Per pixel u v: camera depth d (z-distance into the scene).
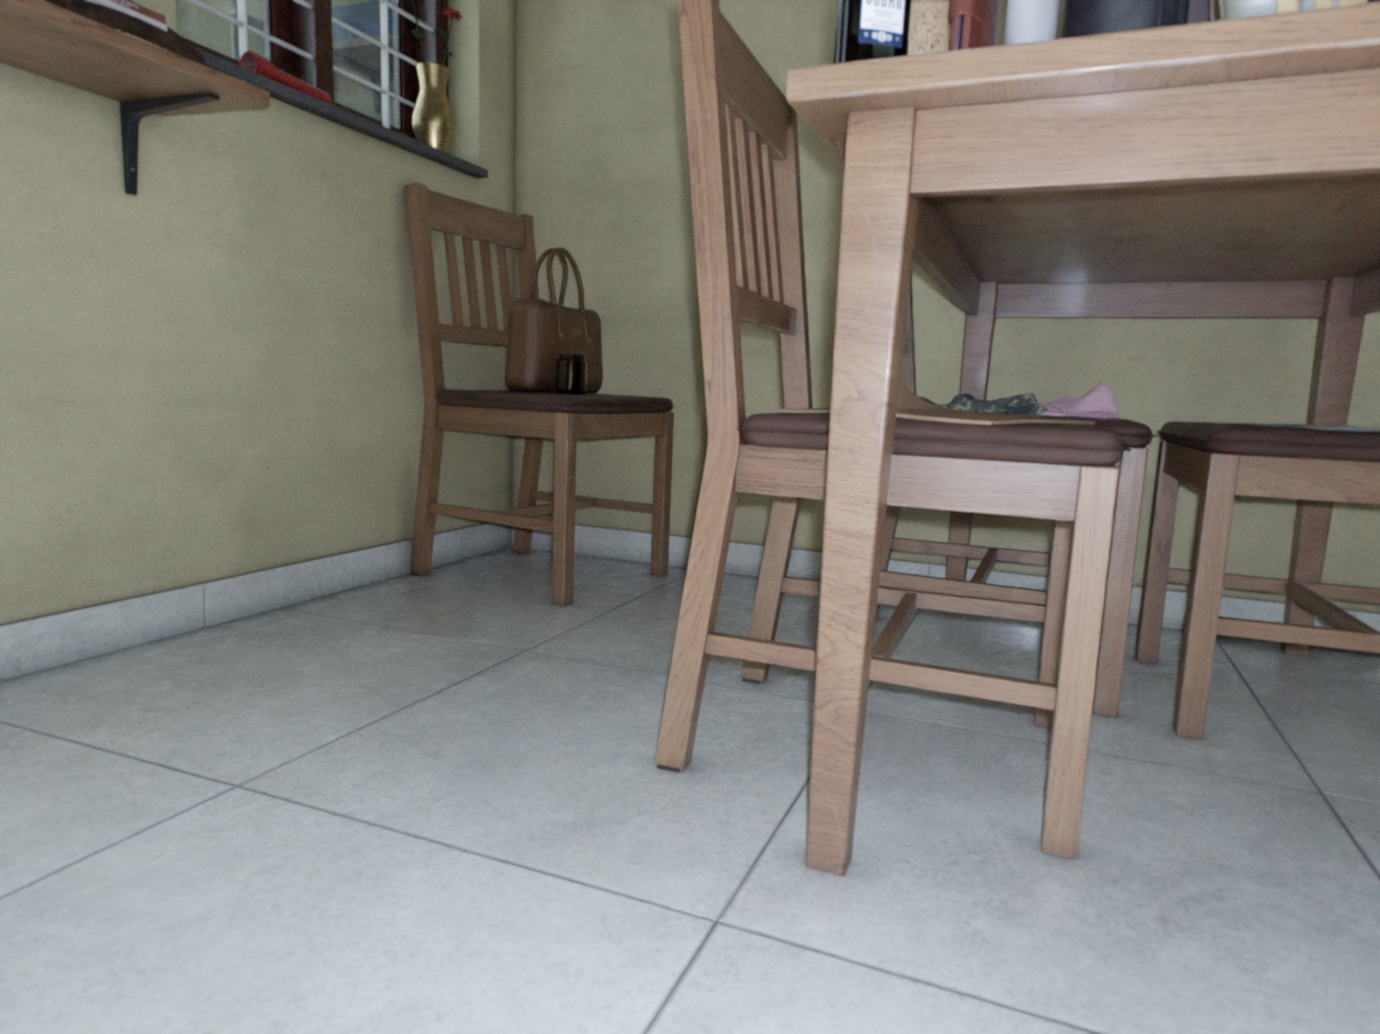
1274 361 1.793
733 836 0.948
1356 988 0.747
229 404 1.649
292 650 1.521
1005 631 1.836
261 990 0.688
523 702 1.317
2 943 0.734
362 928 0.767
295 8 1.884
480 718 1.249
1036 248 1.439
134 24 1.315
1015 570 2.032
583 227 2.352
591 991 0.699
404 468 2.109
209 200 1.575
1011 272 1.717
